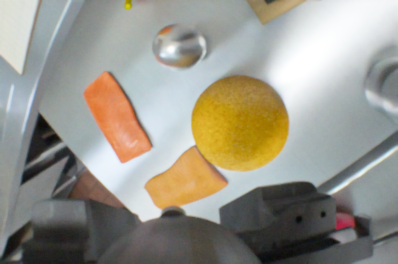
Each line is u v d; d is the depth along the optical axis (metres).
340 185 0.294
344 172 0.306
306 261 0.072
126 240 0.051
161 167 0.374
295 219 0.080
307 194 0.094
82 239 0.082
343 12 0.215
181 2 0.266
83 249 0.076
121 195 0.434
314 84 0.257
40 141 0.913
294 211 0.081
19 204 0.804
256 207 0.101
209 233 0.053
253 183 0.333
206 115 0.248
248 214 0.110
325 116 0.267
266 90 0.238
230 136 0.238
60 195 1.742
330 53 0.238
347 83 0.243
